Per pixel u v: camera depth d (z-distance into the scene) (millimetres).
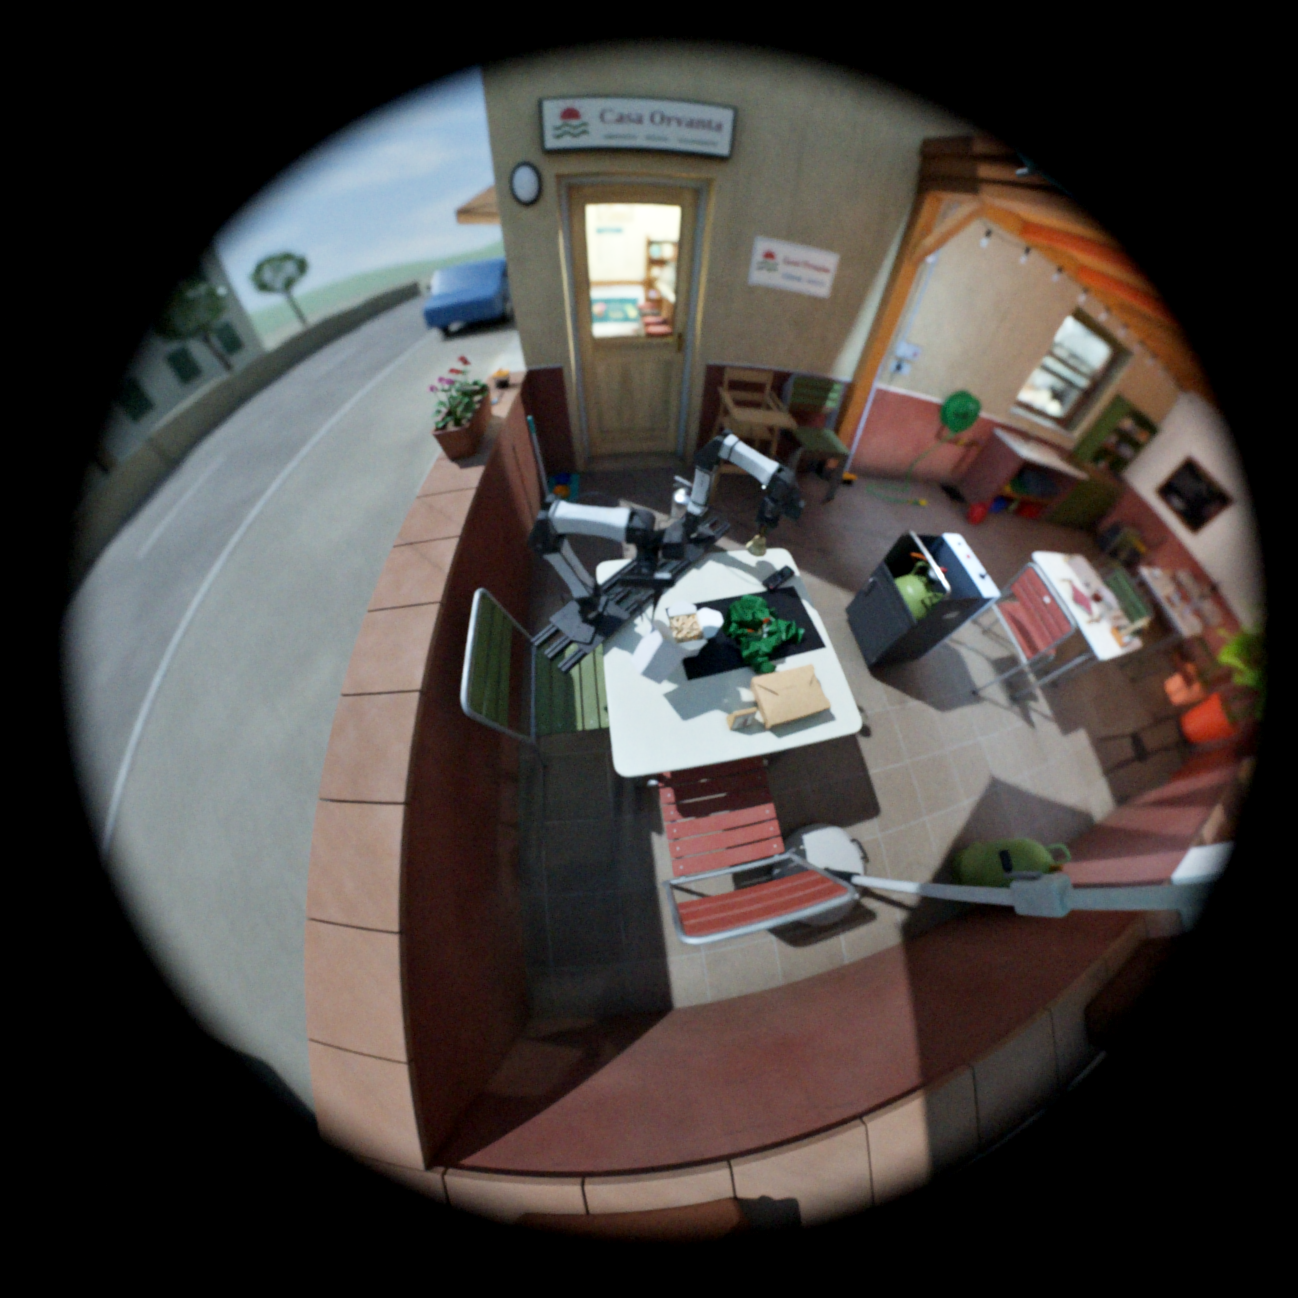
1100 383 1949
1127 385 1822
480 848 1052
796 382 2189
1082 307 1366
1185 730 1047
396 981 479
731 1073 648
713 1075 651
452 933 749
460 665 1125
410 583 1011
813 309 1815
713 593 1262
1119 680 2042
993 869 1115
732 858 1069
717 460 1025
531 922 1249
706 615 1057
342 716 771
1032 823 1470
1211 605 1666
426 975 584
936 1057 478
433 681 935
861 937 1241
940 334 1873
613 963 1186
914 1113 347
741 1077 624
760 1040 788
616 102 729
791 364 2178
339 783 682
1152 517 2513
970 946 931
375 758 727
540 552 823
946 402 2336
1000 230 1113
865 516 2768
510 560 1772
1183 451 1878
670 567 1316
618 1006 1089
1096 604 1456
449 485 1285
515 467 1883
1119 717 1842
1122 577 1580
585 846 1441
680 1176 311
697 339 2043
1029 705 1888
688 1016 1016
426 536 1124
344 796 668
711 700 1052
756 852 1081
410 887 644
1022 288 1412
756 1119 457
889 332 1824
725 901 823
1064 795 1543
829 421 2491
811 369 2211
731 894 859
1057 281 1272
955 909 1271
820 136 887
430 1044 488
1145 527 2640
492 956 919
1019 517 3188
